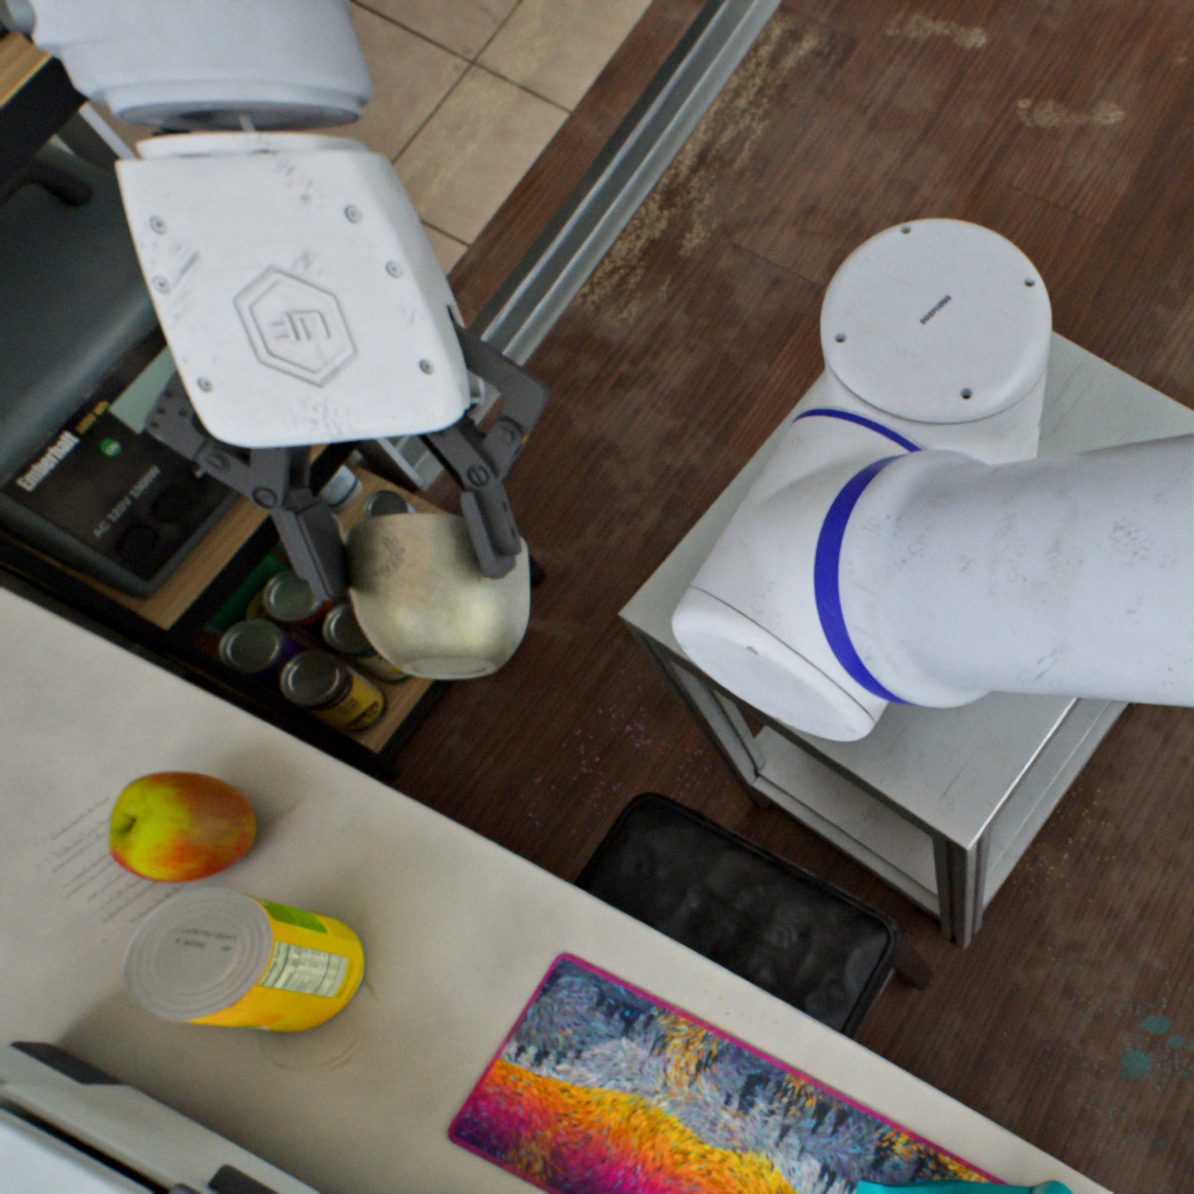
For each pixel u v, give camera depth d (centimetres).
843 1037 73.9
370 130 192.9
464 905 77.0
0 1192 59.4
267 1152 72.6
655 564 168.8
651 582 99.8
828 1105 72.4
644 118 192.6
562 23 199.4
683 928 105.2
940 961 149.8
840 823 140.4
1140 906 151.7
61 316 100.6
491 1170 71.9
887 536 62.1
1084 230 185.8
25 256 102.3
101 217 103.6
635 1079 73.1
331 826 78.9
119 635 153.7
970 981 149.0
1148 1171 141.6
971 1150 71.6
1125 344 179.2
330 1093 73.5
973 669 60.5
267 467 48.7
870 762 94.3
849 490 64.8
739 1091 72.8
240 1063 74.2
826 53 197.2
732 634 68.9
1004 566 54.5
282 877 77.9
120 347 101.5
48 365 99.1
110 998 75.7
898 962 115.6
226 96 41.6
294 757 80.5
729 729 127.8
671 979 75.2
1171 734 159.2
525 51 197.7
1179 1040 146.3
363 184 44.3
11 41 87.4
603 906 76.8
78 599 106.2
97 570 109.1
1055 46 196.8
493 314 181.9
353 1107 73.2
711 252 185.7
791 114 193.6
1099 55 196.0
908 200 188.2
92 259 102.3
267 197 43.8
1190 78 194.1
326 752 160.4
